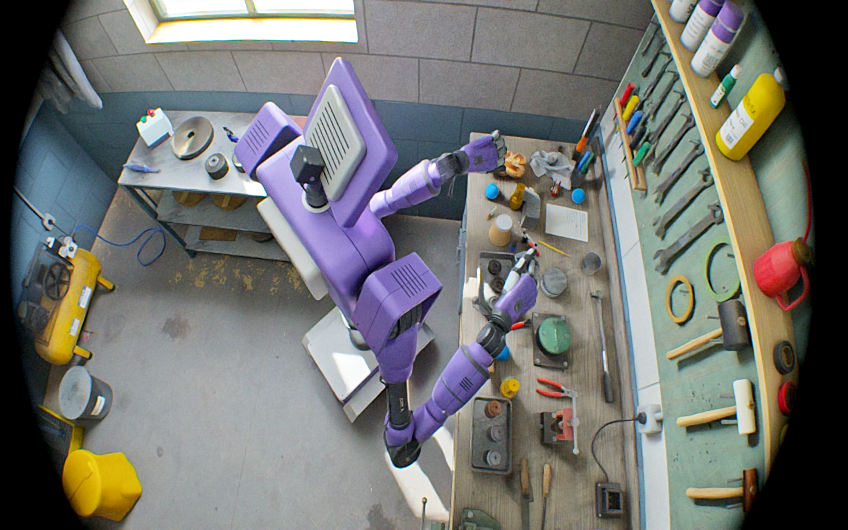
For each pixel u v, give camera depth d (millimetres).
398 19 1531
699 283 981
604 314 1540
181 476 2071
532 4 1399
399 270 997
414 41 1610
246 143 1203
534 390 1421
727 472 769
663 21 1017
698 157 1015
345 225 923
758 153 770
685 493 918
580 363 1459
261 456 2132
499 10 1441
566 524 1227
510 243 1681
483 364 1238
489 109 1876
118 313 2492
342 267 969
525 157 1879
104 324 2457
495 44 1571
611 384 1391
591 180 1820
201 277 2606
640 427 1195
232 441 2163
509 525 1233
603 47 1497
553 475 1295
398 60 1702
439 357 2368
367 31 1594
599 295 1532
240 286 2577
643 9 1325
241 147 1208
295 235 1057
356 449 2152
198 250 2552
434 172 1491
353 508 2023
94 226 2724
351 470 2106
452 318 2471
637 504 1182
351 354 2102
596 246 1671
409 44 1626
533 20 1454
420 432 1237
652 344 1249
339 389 2025
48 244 2059
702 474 863
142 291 2563
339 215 929
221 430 2188
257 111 2073
